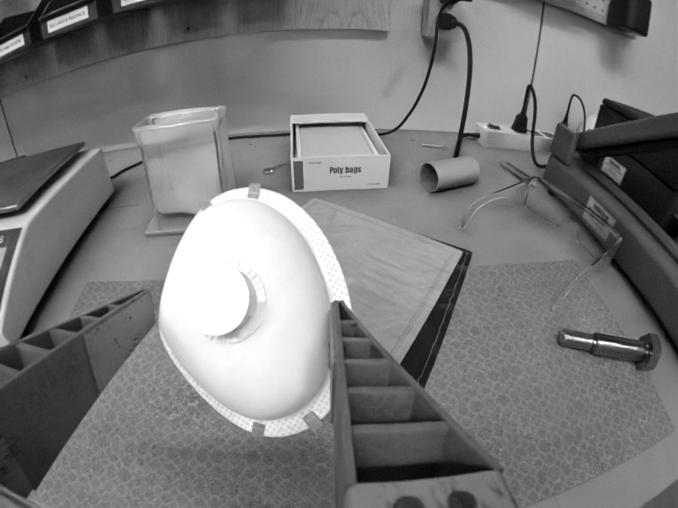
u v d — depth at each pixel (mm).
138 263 349
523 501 169
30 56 434
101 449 188
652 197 395
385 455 63
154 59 527
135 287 319
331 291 160
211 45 530
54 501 146
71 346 81
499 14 514
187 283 114
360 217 412
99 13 303
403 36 550
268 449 207
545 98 629
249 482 188
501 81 608
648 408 202
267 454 204
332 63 579
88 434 195
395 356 264
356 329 116
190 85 574
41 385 65
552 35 532
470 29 538
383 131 654
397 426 62
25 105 513
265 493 183
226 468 194
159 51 519
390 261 352
